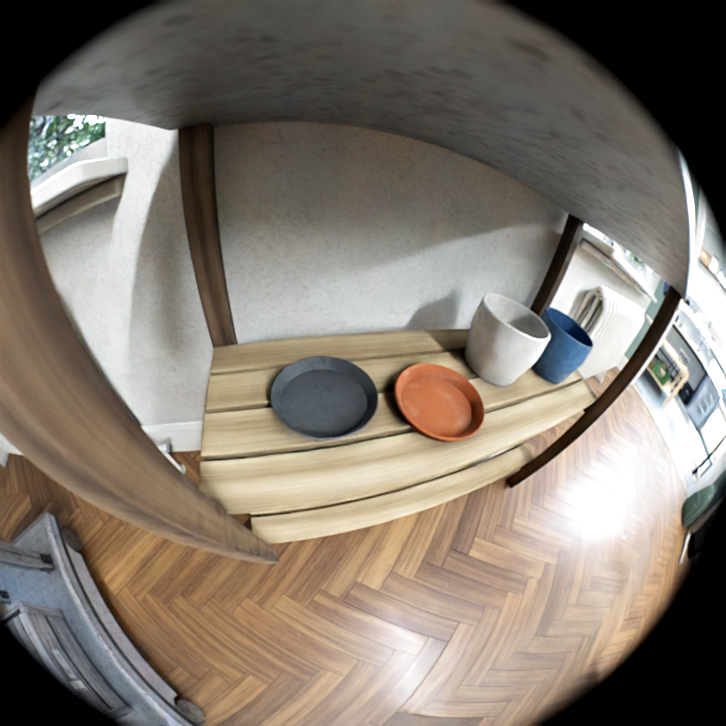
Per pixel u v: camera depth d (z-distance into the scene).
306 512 0.537
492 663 0.258
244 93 0.108
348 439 0.327
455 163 0.316
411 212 0.385
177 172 0.253
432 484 0.600
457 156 0.305
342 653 0.360
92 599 0.251
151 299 0.390
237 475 0.274
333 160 0.300
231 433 0.315
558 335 0.368
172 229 0.317
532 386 0.420
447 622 0.408
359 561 0.562
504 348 0.349
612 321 0.582
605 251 0.367
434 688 0.238
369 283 0.482
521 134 0.099
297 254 0.409
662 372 1.125
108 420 0.080
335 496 0.267
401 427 0.342
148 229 0.301
